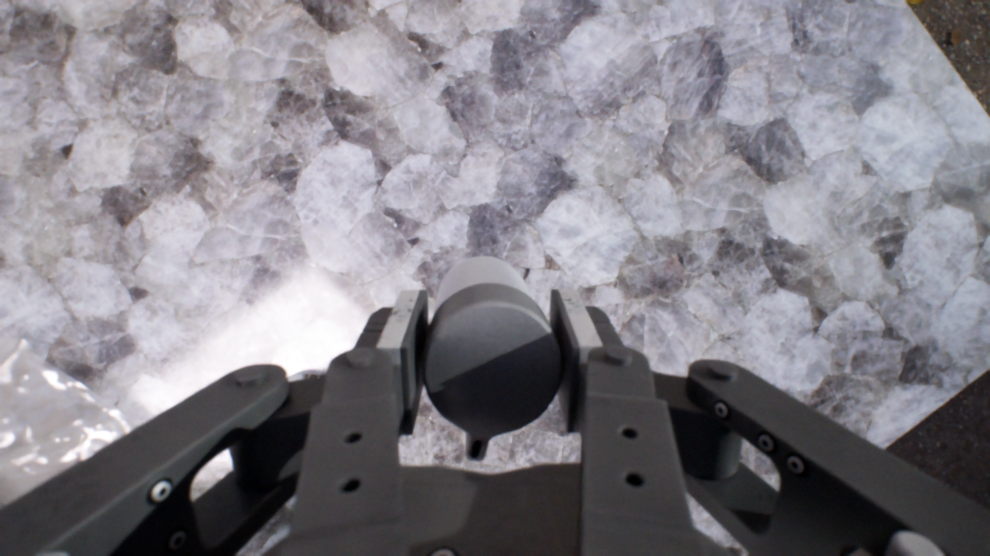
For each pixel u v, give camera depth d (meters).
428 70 0.401
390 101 0.400
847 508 0.067
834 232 0.409
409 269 0.399
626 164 0.405
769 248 0.407
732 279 0.406
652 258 0.405
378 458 0.063
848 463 0.070
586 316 0.120
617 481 0.060
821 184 0.409
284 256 0.397
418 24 0.401
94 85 0.394
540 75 0.403
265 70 0.397
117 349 0.393
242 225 0.396
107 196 0.393
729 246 0.406
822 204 0.409
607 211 0.404
